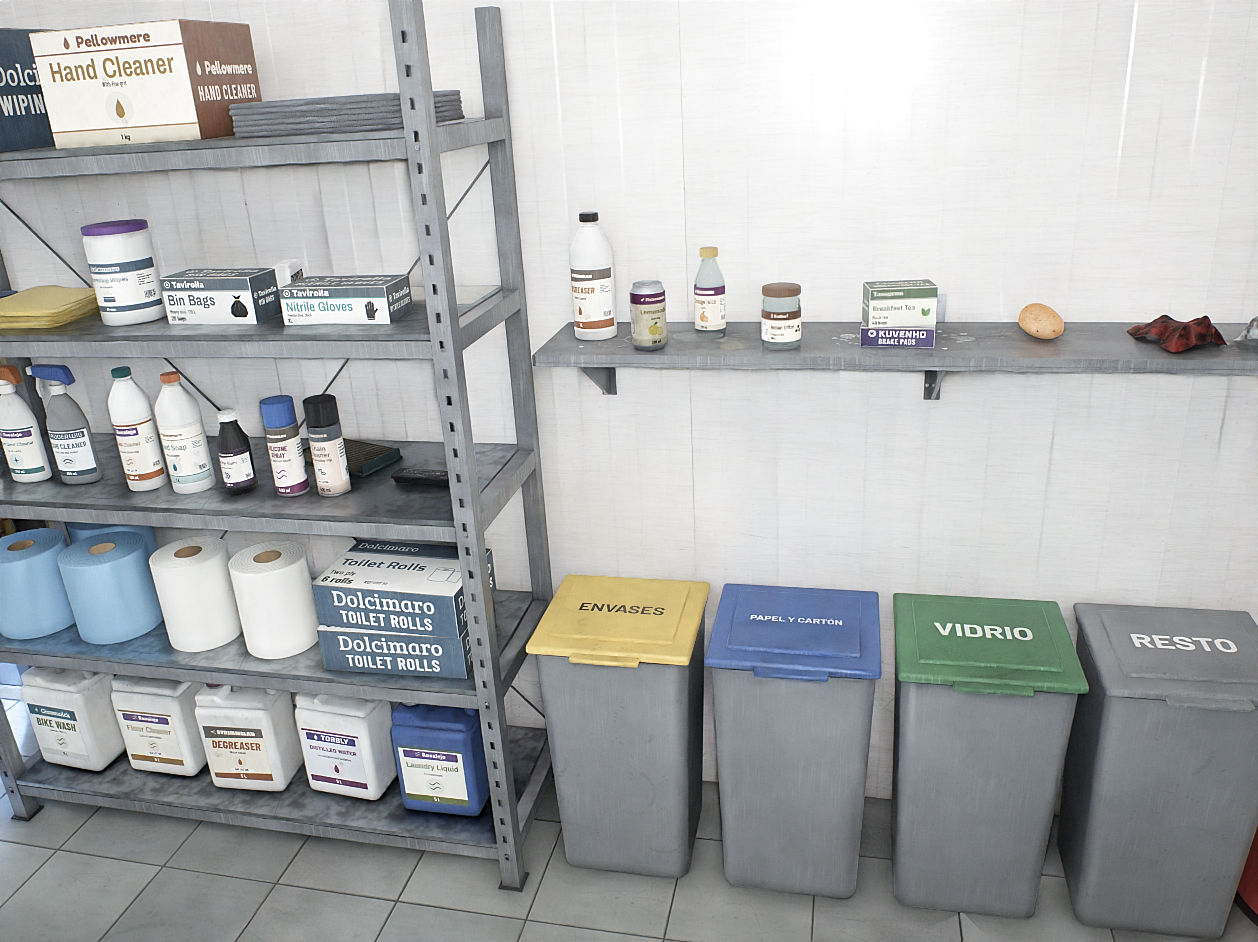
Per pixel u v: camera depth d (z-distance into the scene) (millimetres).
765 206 1913
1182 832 1841
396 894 2171
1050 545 2045
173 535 2544
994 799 1901
